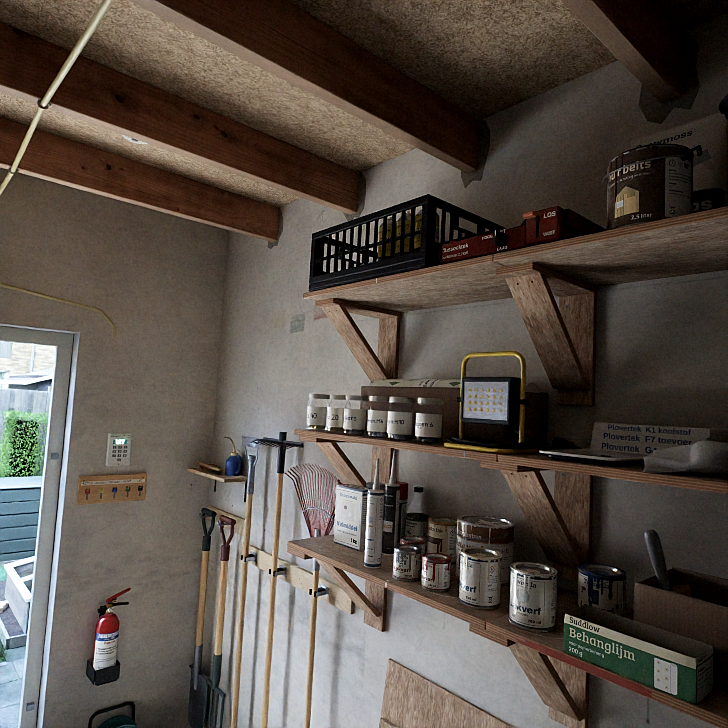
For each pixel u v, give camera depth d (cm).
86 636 260.7
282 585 242.1
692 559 123.2
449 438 137.3
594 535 140.3
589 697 137.5
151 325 284.5
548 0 127.3
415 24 137.7
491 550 133.8
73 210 261.2
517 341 162.8
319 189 213.8
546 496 126.8
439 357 185.3
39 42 150.7
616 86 146.9
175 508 290.7
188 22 116.5
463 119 175.9
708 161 119.5
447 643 171.9
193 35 146.5
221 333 309.5
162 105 173.1
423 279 147.9
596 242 108.6
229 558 279.4
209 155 183.4
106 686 266.0
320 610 220.6
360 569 151.7
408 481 190.8
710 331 124.6
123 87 165.3
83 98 157.8
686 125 126.8
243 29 123.4
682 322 129.2
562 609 128.9
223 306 310.7
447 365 182.3
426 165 198.4
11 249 244.1
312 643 211.5
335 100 143.4
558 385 146.1
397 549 145.3
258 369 274.9
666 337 131.6
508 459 118.4
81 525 260.3
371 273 159.7
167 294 290.5
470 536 146.1
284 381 256.0
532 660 127.8
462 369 139.8
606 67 149.5
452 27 138.1
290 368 253.2
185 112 178.1
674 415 128.7
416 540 158.7
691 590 115.4
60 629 253.5
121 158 223.8
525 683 150.8
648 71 124.6
